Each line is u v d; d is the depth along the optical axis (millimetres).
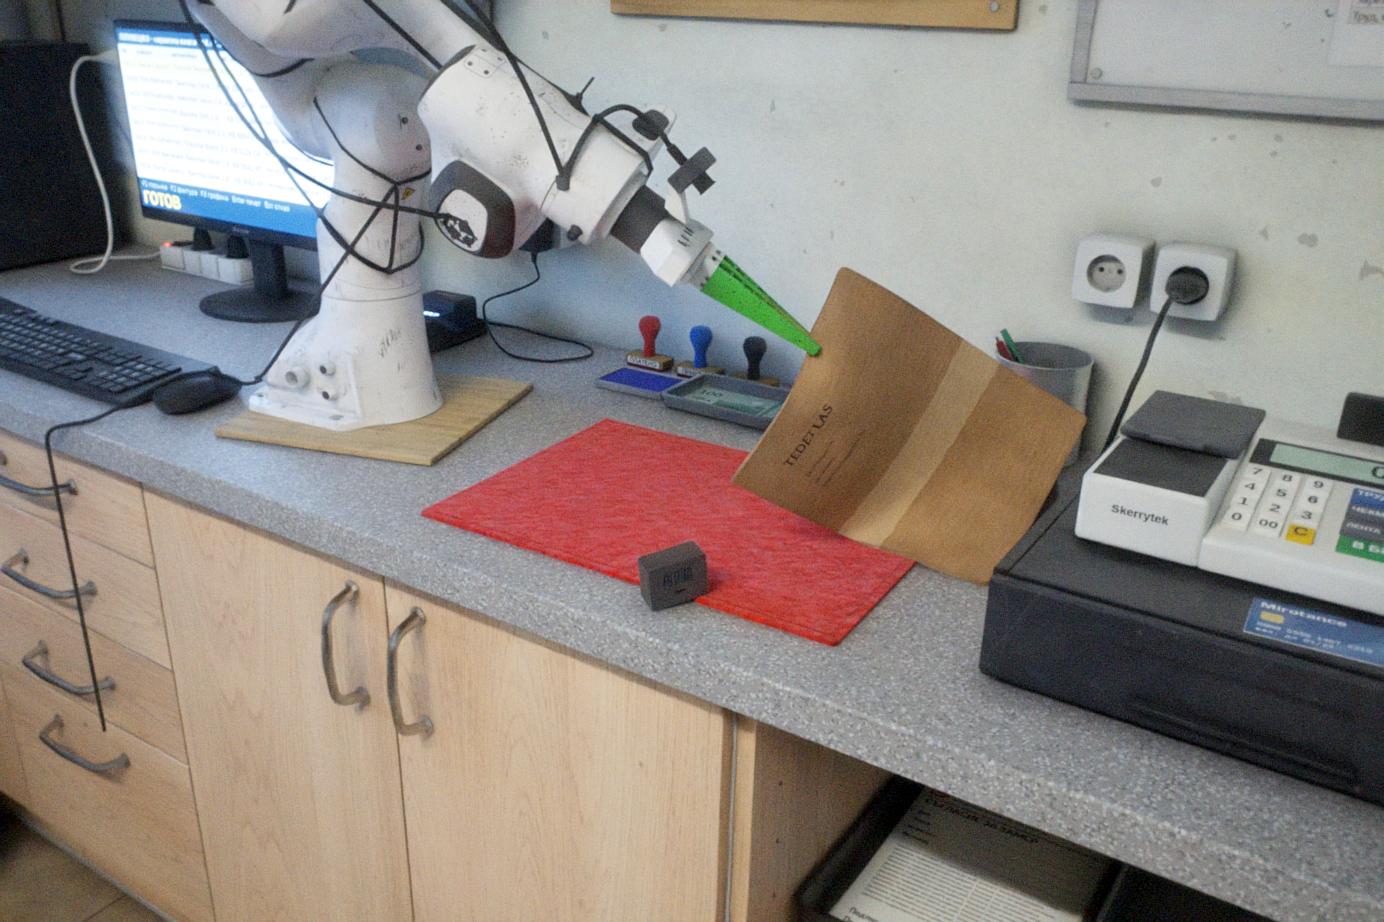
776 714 906
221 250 2032
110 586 1517
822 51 1381
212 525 1339
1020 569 868
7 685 1795
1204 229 1212
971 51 1286
